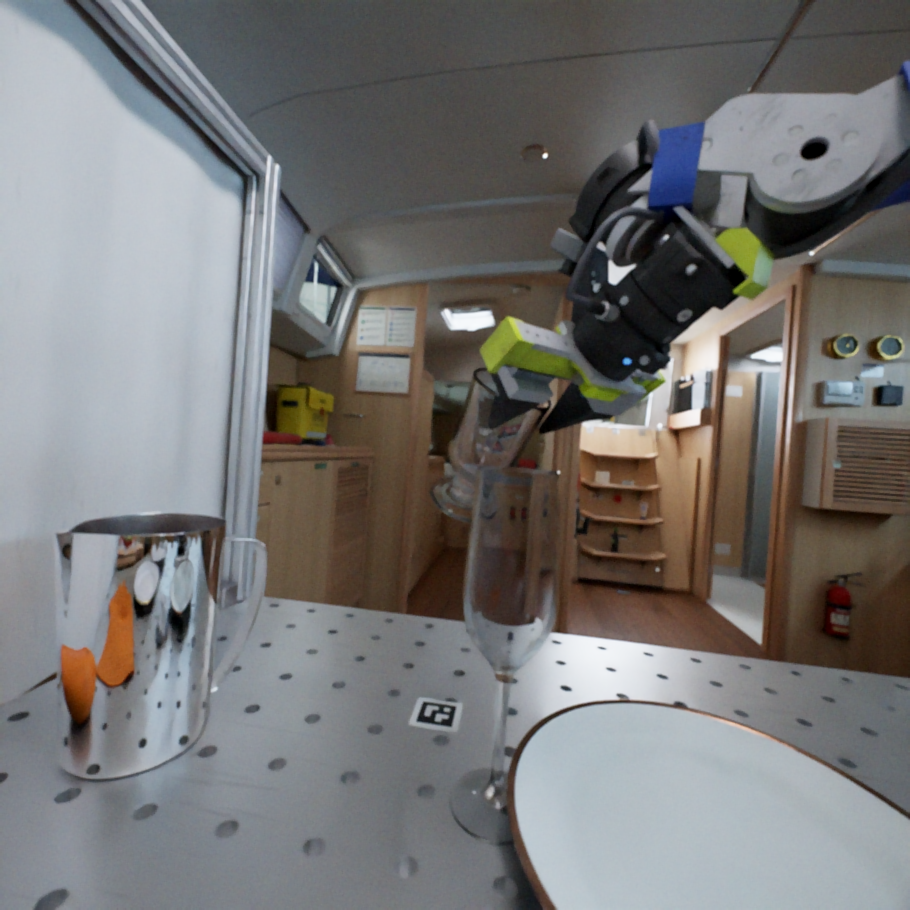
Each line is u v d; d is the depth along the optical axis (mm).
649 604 2922
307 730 339
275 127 1314
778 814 279
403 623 556
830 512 2160
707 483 3095
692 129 255
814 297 2177
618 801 281
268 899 214
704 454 3207
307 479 1719
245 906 210
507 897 233
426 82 1202
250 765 299
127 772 281
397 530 2467
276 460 1474
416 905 216
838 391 2127
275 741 325
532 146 1445
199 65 1076
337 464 1996
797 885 232
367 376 2494
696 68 1148
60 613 276
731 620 2723
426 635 525
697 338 3491
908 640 2108
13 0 328
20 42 334
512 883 232
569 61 1137
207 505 562
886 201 253
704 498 3154
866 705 435
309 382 2547
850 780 293
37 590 366
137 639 280
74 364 388
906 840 253
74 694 276
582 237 317
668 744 336
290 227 1733
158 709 288
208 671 324
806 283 2170
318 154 1457
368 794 282
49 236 357
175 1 941
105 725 275
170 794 271
